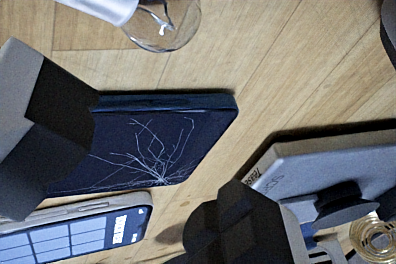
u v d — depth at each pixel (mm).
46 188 72
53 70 73
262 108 241
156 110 195
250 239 83
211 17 170
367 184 349
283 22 184
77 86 75
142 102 194
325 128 286
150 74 189
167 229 376
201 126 216
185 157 240
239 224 87
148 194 288
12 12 144
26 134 64
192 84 204
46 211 269
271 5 173
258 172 281
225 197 94
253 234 83
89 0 124
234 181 95
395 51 175
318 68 222
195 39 178
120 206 278
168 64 187
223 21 174
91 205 275
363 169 314
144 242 389
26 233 271
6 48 69
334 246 553
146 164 235
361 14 194
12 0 140
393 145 290
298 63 213
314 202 335
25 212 74
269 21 181
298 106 251
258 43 191
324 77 231
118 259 410
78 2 124
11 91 64
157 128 207
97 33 161
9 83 64
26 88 66
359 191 332
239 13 172
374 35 211
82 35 160
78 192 243
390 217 383
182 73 195
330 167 292
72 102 71
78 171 223
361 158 293
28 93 66
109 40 166
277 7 175
